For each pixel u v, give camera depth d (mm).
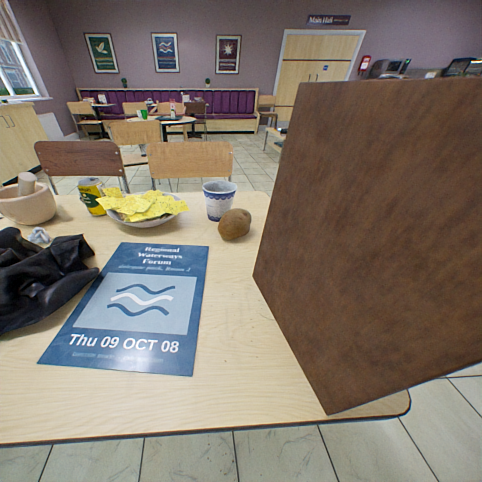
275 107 5557
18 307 345
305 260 238
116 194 592
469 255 104
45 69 3986
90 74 4879
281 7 4313
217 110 5377
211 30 4488
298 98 210
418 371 136
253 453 702
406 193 128
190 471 669
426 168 116
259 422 240
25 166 2737
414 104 117
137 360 292
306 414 246
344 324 194
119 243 515
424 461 687
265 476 660
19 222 549
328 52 4847
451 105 103
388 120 131
